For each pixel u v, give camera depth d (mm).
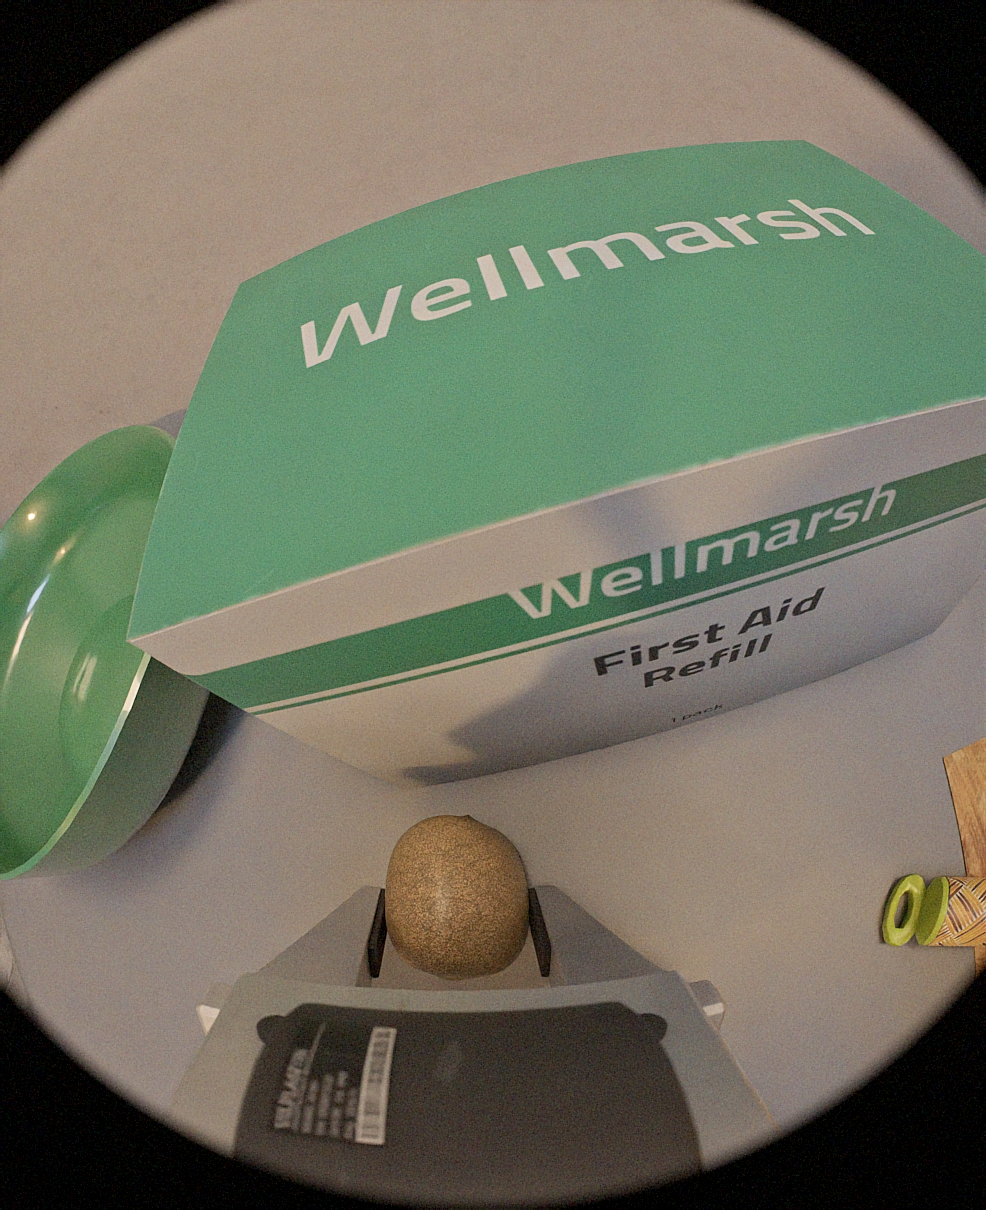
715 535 82
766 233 94
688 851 150
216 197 194
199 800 205
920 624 142
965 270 74
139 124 149
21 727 232
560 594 90
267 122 168
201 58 131
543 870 160
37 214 166
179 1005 156
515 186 135
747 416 70
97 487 264
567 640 104
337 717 121
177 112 151
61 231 180
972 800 121
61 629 268
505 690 120
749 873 140
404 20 137
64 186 160
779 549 88
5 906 198
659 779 164
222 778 207
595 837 161
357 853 178
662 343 82
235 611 80
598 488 71
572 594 90
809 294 80
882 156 174
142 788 155
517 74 164
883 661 157
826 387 69
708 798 156
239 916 174
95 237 191
